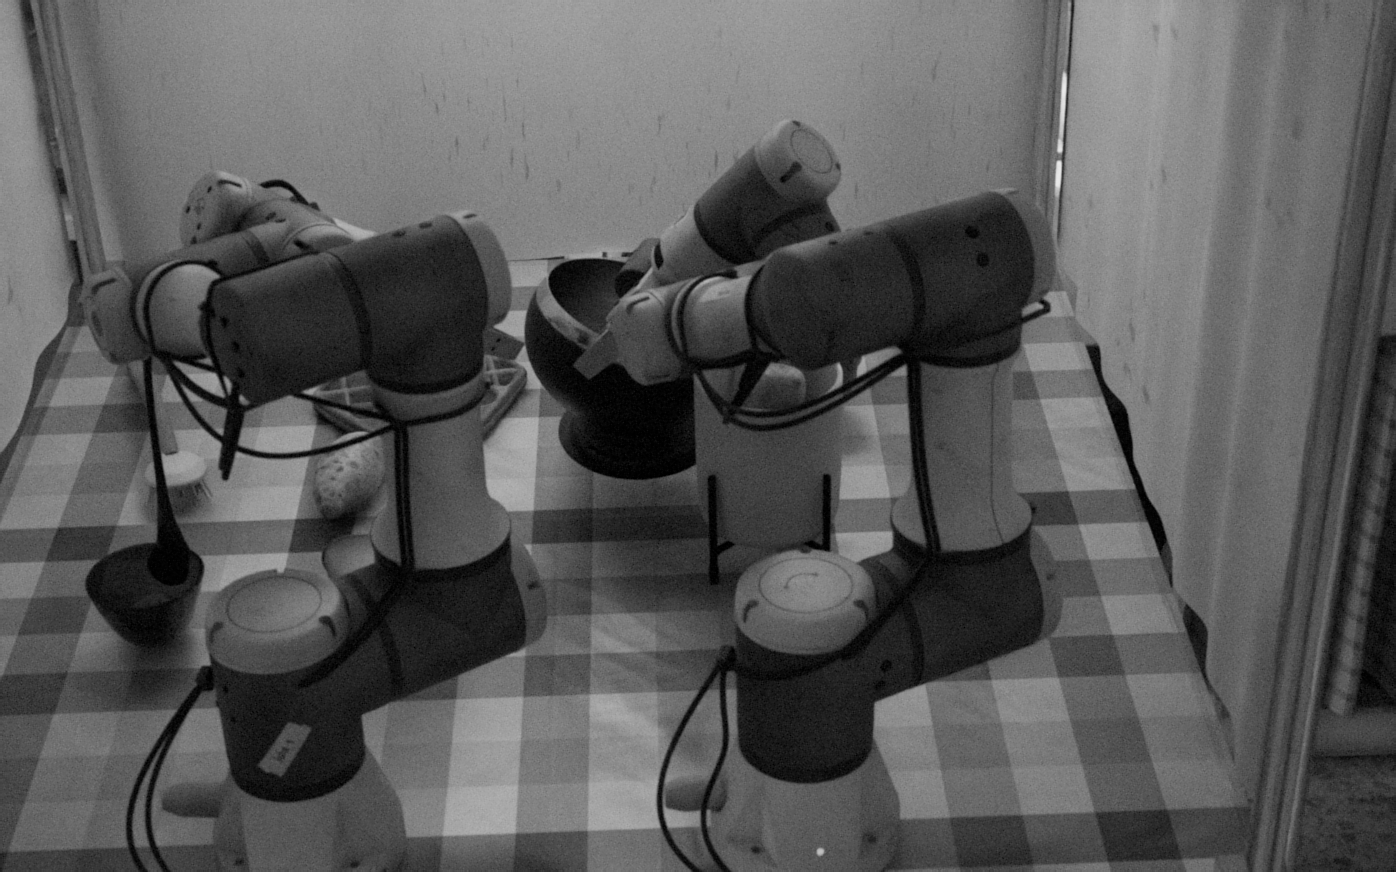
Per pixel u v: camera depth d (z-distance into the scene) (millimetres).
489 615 1461
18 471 1941
